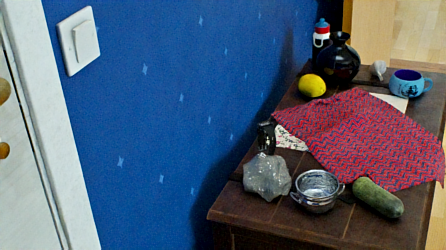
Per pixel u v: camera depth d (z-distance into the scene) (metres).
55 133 0.860
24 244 0.856
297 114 1.744
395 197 1.312
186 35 1.250
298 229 1.318
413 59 3.189
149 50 1.110
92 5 0.914
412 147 1.560
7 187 0.802
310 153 1.576
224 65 1.486
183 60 1.256
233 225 1.396
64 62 0.869
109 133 1.024
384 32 2.818
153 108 1.164
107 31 0.966
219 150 1.552
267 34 1.778
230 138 1.618
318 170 1.394
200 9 1.295
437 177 1.459
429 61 3.155
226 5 1.433
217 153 1.542
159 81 1.169
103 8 0.944
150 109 1.153
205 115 1.422
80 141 0.945
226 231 1.417
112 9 0.969
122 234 1.128
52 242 0.921
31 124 0.825
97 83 0.964
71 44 0.867
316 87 1.796
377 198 1.324
